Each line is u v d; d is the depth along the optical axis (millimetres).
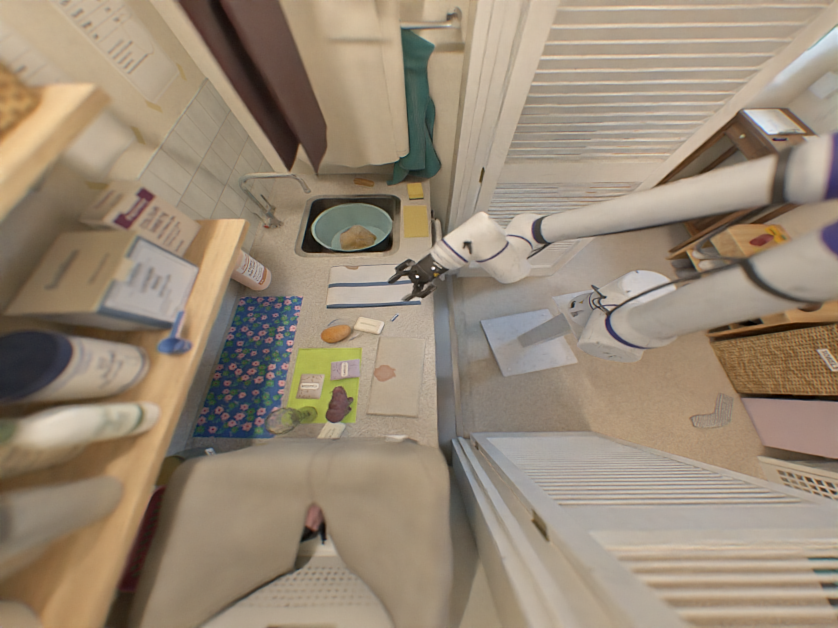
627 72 682
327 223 1153
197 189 778
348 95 764
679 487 704
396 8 582
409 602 418
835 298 351
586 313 962
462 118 828
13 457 337
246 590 478
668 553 432
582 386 1612
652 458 985
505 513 606
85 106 333
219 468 491
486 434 1440
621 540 485
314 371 798
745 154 1565
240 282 852
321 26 615
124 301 415
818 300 360
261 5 401
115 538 363
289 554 521
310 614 462
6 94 292
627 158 957
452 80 839
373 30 618
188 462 508
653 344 639
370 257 989
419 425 731
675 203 448
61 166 492
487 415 1543
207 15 370
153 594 414
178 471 495
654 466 874
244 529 480
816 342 1250
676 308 519
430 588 413
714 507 577
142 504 390
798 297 363
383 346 824
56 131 306
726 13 578
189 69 767
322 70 700
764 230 1592
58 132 308
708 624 1158
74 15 513
